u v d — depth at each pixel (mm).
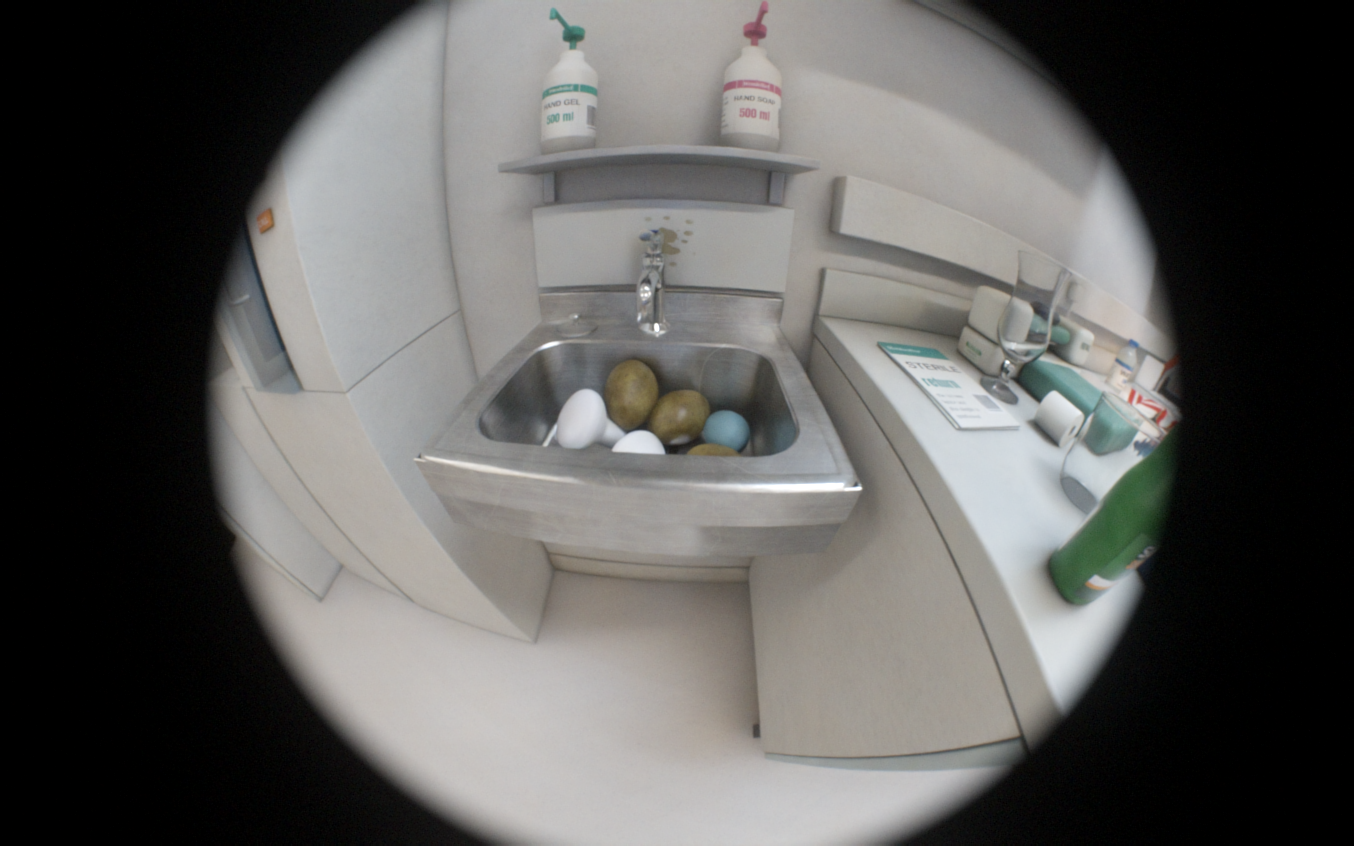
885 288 478
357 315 276
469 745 446
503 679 648
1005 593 125
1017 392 346
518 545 760
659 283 430
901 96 306
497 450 260
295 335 219
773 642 596
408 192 311
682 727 608
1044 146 281
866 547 320
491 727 512
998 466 218
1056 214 351
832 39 267
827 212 435
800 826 344
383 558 552
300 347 229
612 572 988
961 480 207
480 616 671
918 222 385
